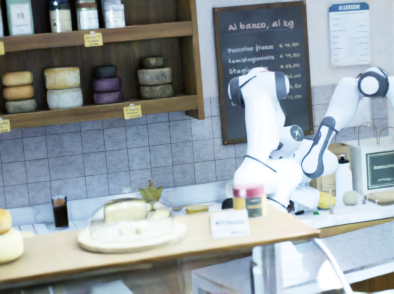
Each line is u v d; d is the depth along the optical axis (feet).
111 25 12.634
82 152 13.438
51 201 13.408
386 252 10.955
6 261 6.462
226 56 13.780
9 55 12.976
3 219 6.473
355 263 10.613
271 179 10.319
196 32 12.844
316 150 11.846
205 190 13.962
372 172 13.592
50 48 13.114
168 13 13.500
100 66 12.833
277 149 11.832
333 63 14.290
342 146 13.607
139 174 13.705
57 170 13.374
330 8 14.161
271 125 10.332
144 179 13.735
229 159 14.049
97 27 12.620
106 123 13.477
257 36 13.869
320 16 14.173
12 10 12.282
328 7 14.148
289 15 13.960
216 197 14.022
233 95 10.619
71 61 13.215
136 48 13.440
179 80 13.671
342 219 12.531
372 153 13.553
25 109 12.590
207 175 13.988
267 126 10.310
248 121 10.385
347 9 14.237
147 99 13.058
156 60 13.003
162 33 12.718
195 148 13.884
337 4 14.183
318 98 14.307
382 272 10.682
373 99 14.556
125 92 13.480
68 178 13.432
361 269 10.506
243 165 10.355
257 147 10.323
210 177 14.005
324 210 12.877
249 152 10.387
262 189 7.232
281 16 13.929
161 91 12.990
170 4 13.491
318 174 11.866
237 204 7.247
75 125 13.360
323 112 14.359
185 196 13.890
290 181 10.428
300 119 14.222
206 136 13.906
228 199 12.261
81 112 12.561
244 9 13.763
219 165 14.019
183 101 12.920
